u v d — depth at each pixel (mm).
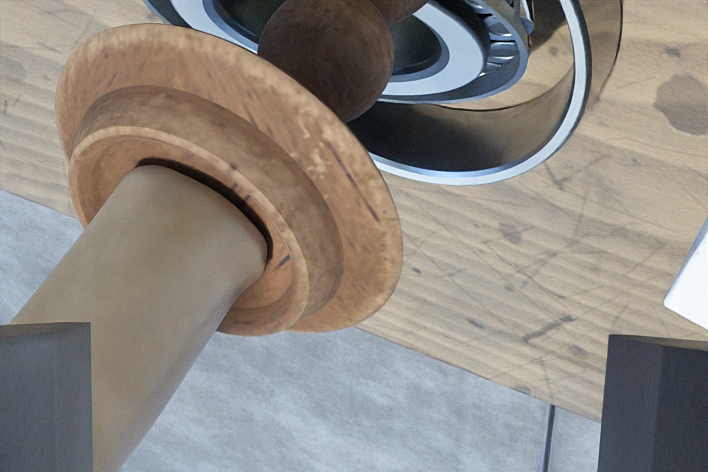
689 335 372
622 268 367
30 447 87
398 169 354
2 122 439
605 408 106
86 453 105
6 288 2264
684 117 331
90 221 185
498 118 350
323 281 176
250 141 168
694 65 322
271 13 331
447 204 380
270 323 182
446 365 1926
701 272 283
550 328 392
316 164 170
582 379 399
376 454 2115
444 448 2037
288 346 2048
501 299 393
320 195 171
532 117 341
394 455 2097
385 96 344
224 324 186
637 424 96
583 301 380
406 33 329
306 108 167
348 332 1972
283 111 168
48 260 2170
